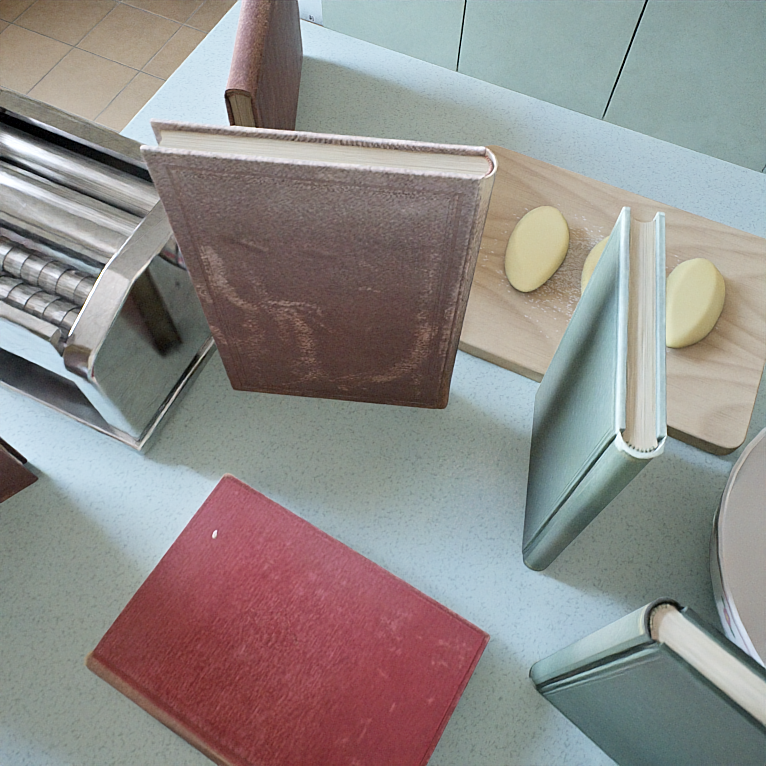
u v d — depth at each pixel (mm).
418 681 409
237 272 395
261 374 504
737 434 505
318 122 661
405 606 428
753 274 569
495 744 427
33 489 495
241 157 318
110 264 415
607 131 662
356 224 349
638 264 335
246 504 455
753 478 477
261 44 479
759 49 1315
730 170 642
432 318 418
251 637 418
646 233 344
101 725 428
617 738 379
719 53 1352
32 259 435
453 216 337
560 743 427
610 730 378
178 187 338
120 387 443
